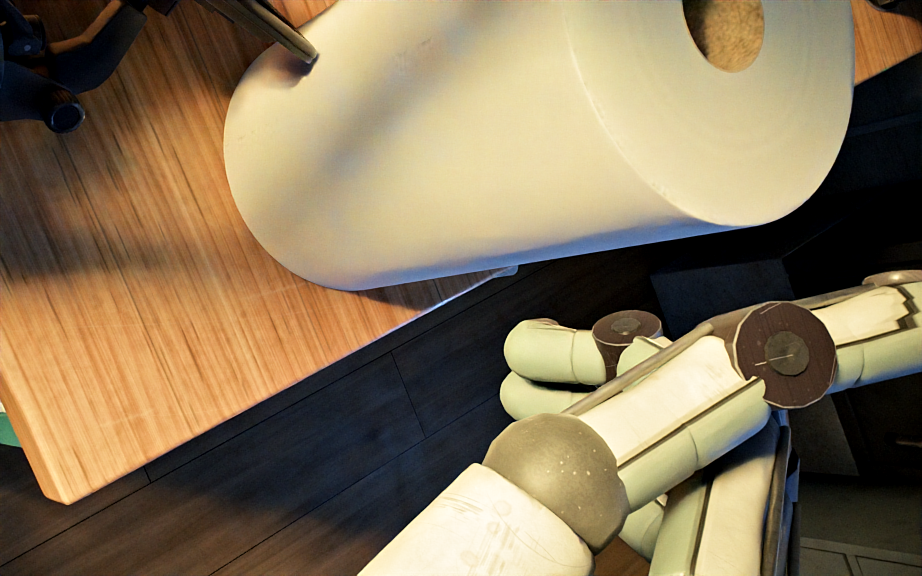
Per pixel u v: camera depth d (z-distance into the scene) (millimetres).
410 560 136
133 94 451
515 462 142
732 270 1768
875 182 1941
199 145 466
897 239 1538
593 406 152
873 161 1928
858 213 1777
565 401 223
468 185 338
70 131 404
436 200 357
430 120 334
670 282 1890
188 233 459
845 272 1583
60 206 429
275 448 1464
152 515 1356
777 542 153
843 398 1693
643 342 198
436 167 343
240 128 455
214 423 457
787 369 149
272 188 438
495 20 298
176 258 455
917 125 1840
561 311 1796
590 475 140
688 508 153
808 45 333
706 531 149
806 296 1669
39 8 432
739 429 148
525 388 228
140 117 452
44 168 427
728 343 151
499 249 370
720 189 303
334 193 401
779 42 325
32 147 425
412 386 1605
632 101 285
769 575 147
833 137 336
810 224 1829
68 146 433
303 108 402
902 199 1758
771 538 153
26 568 1264
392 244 403
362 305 506
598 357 206
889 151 1897
